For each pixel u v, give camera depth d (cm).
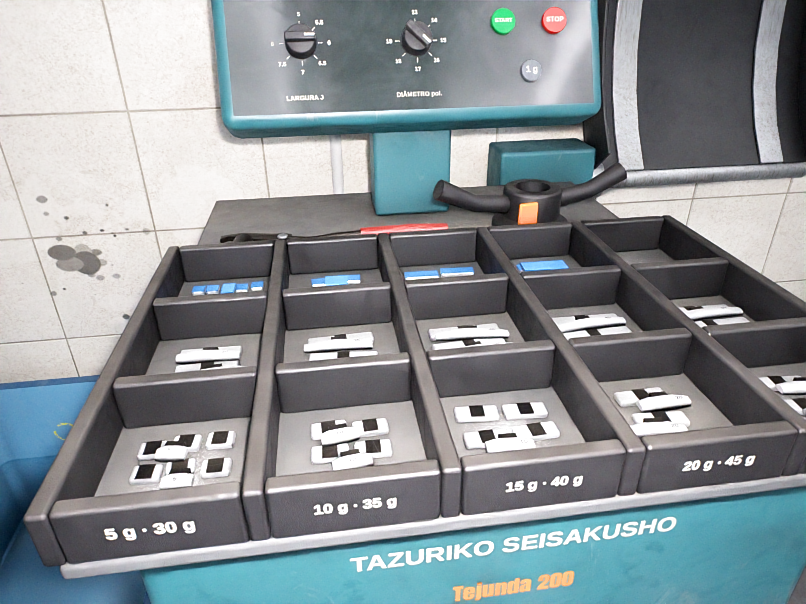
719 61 95.4
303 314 51.2
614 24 91.5
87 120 91.3
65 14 84.3
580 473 33.2
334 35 64.0
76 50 86.6
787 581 47.0
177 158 95.9
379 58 64.8
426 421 36.1
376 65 64.8
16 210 96.2
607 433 35.4
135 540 30.8
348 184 102.1
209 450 38.7
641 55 93.5
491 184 93.2
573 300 54.5
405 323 45.5
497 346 42.4
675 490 35.4
